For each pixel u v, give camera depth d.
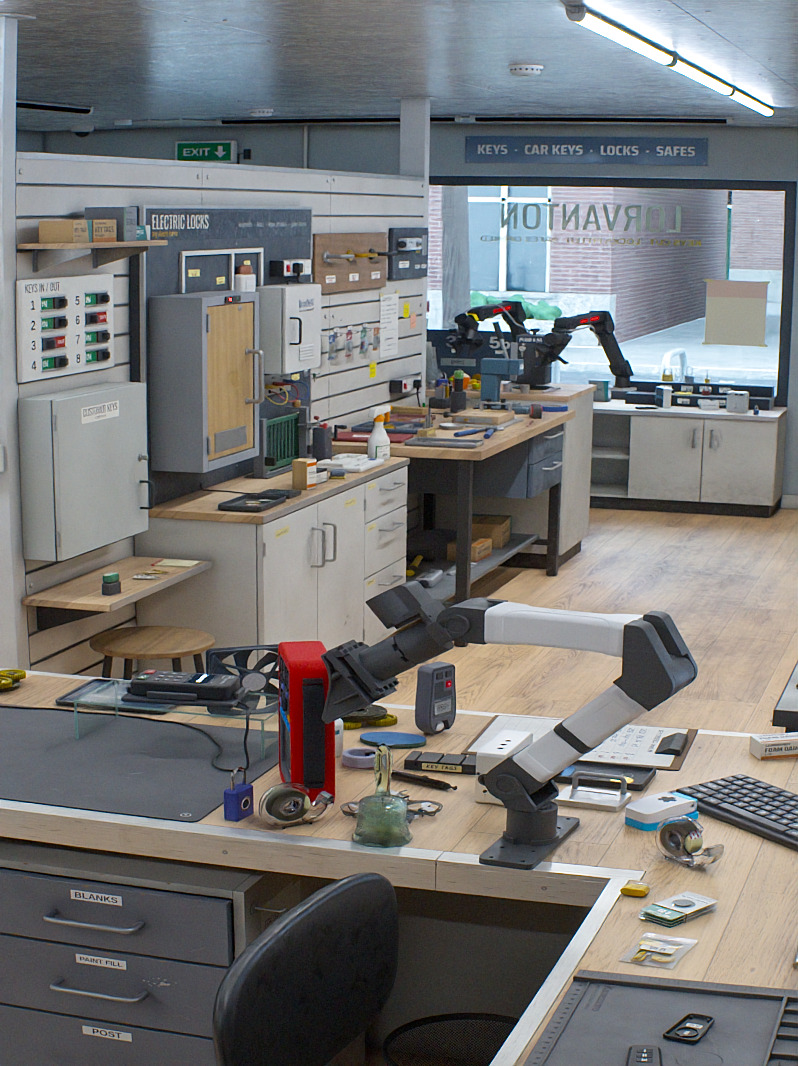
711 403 8.884
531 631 2.224
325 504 5.288
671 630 2.195
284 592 5.045
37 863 2.490
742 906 2.098
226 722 2.875
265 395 5.564
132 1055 2.512
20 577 4.396
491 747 2.489
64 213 4.396
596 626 2.182
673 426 8.806
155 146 9.608
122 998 2.445
